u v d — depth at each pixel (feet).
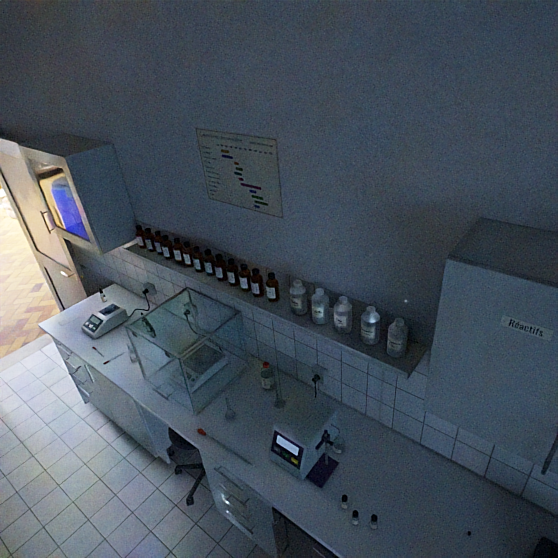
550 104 3.483
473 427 4.385
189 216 7.606
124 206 8.591
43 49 8.010
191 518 8.744
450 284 3.751
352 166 4.967
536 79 3.463
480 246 3.779
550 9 3.203
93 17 6.643
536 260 3.518
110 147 8.000
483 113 3.829
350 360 6.684
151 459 9.988
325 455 6.194
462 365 4.094
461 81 3.818
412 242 4.943
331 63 4.522
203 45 5.515
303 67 4.755
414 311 5.410
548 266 3.428
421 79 4.026
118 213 8.529
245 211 6.569
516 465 5.555
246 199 6.410
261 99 5.340
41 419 11.256
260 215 6.394
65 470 9.901
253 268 7.142
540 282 3.258
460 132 4.031
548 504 5.525
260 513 6.862
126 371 8.397
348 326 5.806
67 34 7.295
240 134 5.846
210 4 5.140
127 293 10.821
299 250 6.220
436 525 5.530
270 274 6.420
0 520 8.994
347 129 4.777
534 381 3.681
